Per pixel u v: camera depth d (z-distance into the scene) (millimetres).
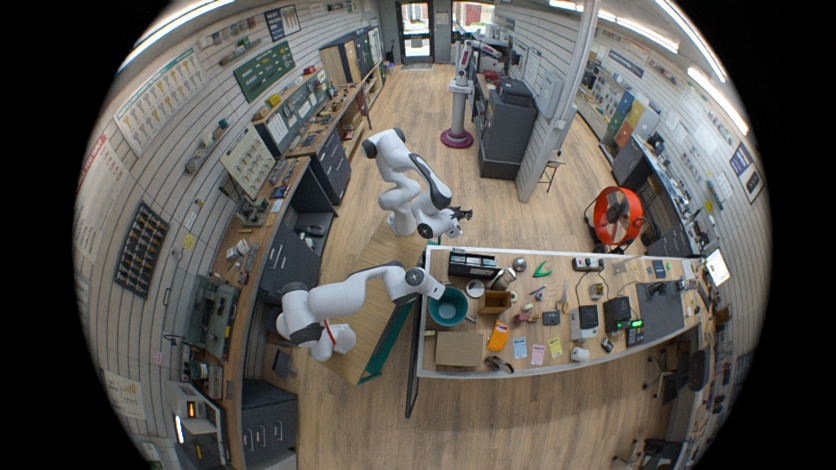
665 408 873
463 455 1228
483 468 1139
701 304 769
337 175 2211
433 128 3079
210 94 779
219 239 1225
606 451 924
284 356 1662
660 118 1439
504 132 1916
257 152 1318
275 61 1305
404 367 1638
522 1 2592
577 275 1089
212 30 416
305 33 1527
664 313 863
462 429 1354
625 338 865
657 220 1957
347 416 1426
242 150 1150
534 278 1104
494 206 2336
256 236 1233
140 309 417
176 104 505
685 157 1148
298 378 1572
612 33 1524
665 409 864
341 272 2058
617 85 2181
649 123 1638
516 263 1110
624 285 1021
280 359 1645
